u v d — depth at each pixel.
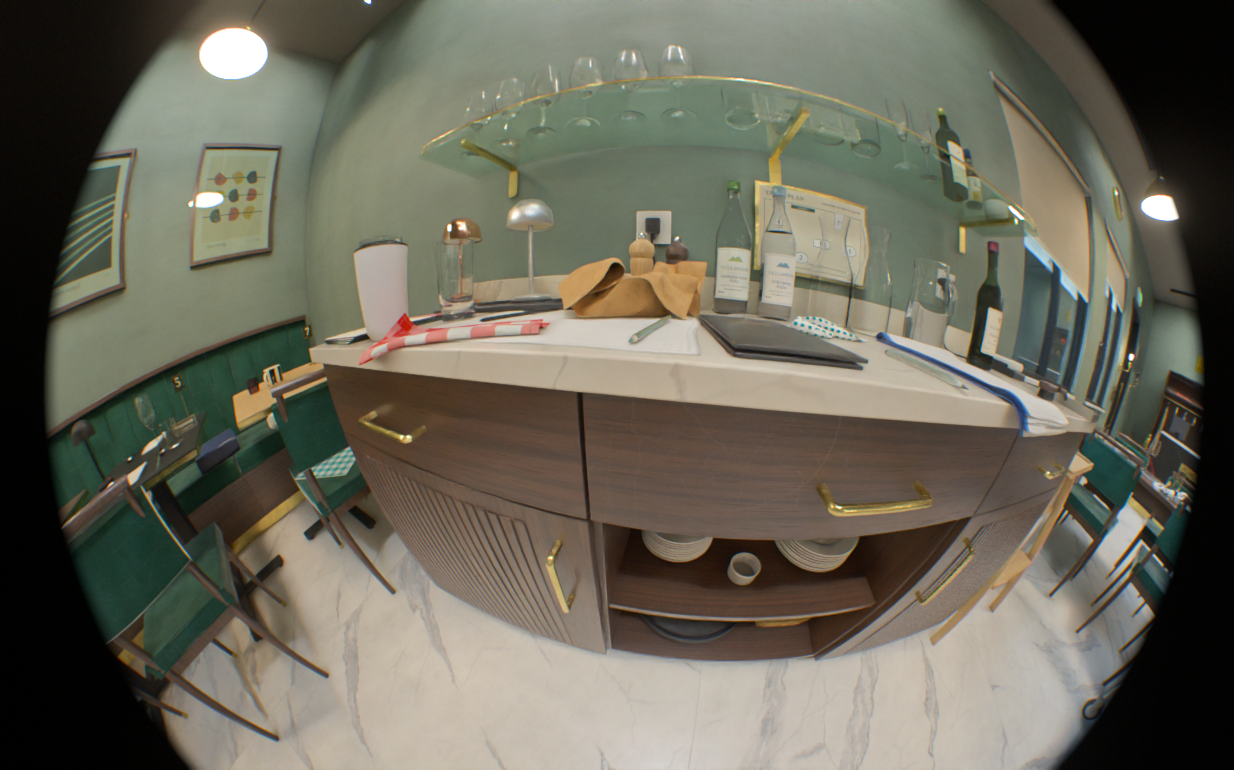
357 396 0.323
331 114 0.493
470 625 0.590
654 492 0.243
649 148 0.511
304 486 0.462
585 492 0.266
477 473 0.295
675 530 0.257
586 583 0.339
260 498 0.509
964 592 0.210
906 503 0.154
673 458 0.225
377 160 0.618
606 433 0.230
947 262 0.383
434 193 0.649
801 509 0.217
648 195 0.561
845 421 0.179
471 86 0.470
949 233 0.346
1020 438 0.106
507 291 0.706
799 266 0.532
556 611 0.413
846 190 0.428
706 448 0.215
